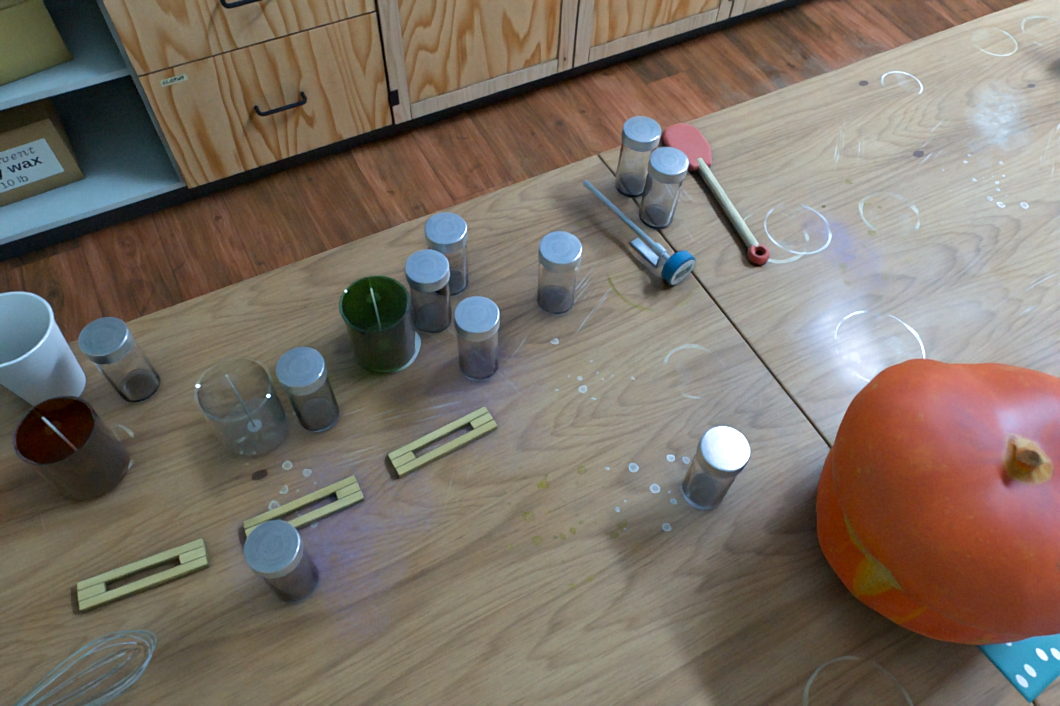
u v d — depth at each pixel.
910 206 1.052
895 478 0.638
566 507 0.810
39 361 0.778
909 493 0.633
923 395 0.661
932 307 0.963
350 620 0.743
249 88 1.957
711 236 1.013
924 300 0.968
